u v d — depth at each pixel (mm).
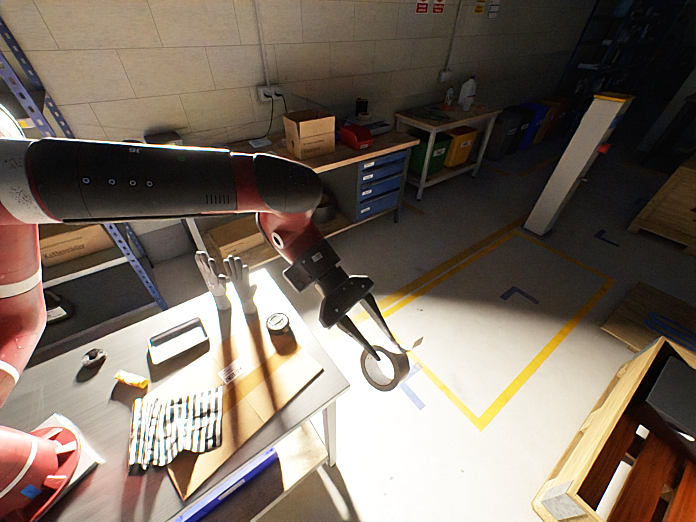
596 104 2190
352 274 2434
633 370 1576
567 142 5038
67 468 640
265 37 2043
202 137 2152
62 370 833
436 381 1746
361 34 2445
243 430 720
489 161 4343
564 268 2548
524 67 4135
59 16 1474
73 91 1641
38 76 1538
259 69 2130
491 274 2470
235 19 1890
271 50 2109
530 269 2529
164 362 848
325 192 2743
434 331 2018
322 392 798
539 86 4678
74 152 290
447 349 1913
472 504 1318
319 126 1984
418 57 2928
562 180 2554
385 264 2539
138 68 1745
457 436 1524
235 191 354
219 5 1807
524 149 4723
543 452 1480
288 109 2422
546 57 4331
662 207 2757
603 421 1357
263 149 2199
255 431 718
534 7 3560
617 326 2014
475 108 3334
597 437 1269
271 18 2004
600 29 4834
